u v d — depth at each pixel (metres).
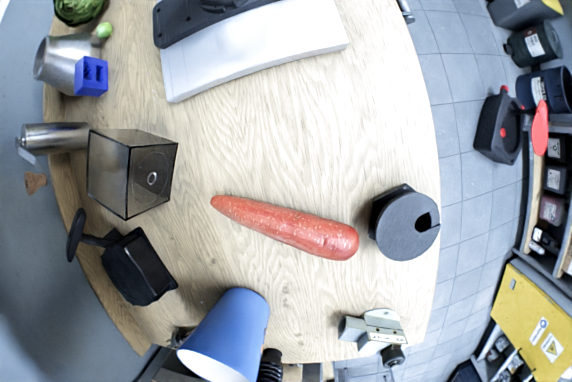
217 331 0.165
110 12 0.199
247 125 0.208
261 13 0.165
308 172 0.209
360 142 0.196
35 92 0.183
